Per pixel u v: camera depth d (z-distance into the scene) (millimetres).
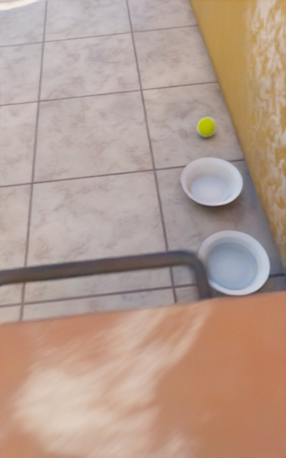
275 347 192
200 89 1297
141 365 191
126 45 1475
